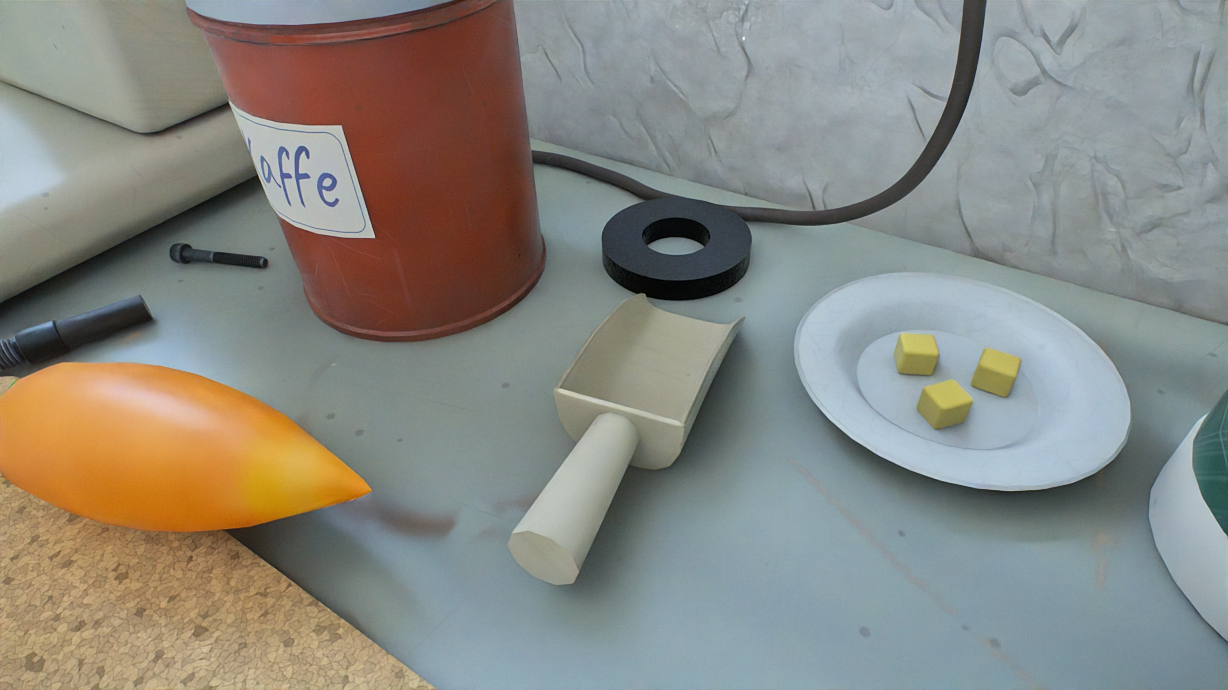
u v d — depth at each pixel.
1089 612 0.169
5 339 0.263
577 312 0.262
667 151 0.347
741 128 0.318
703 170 0.342
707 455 0.209
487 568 0.184
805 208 0.323
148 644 0.168
